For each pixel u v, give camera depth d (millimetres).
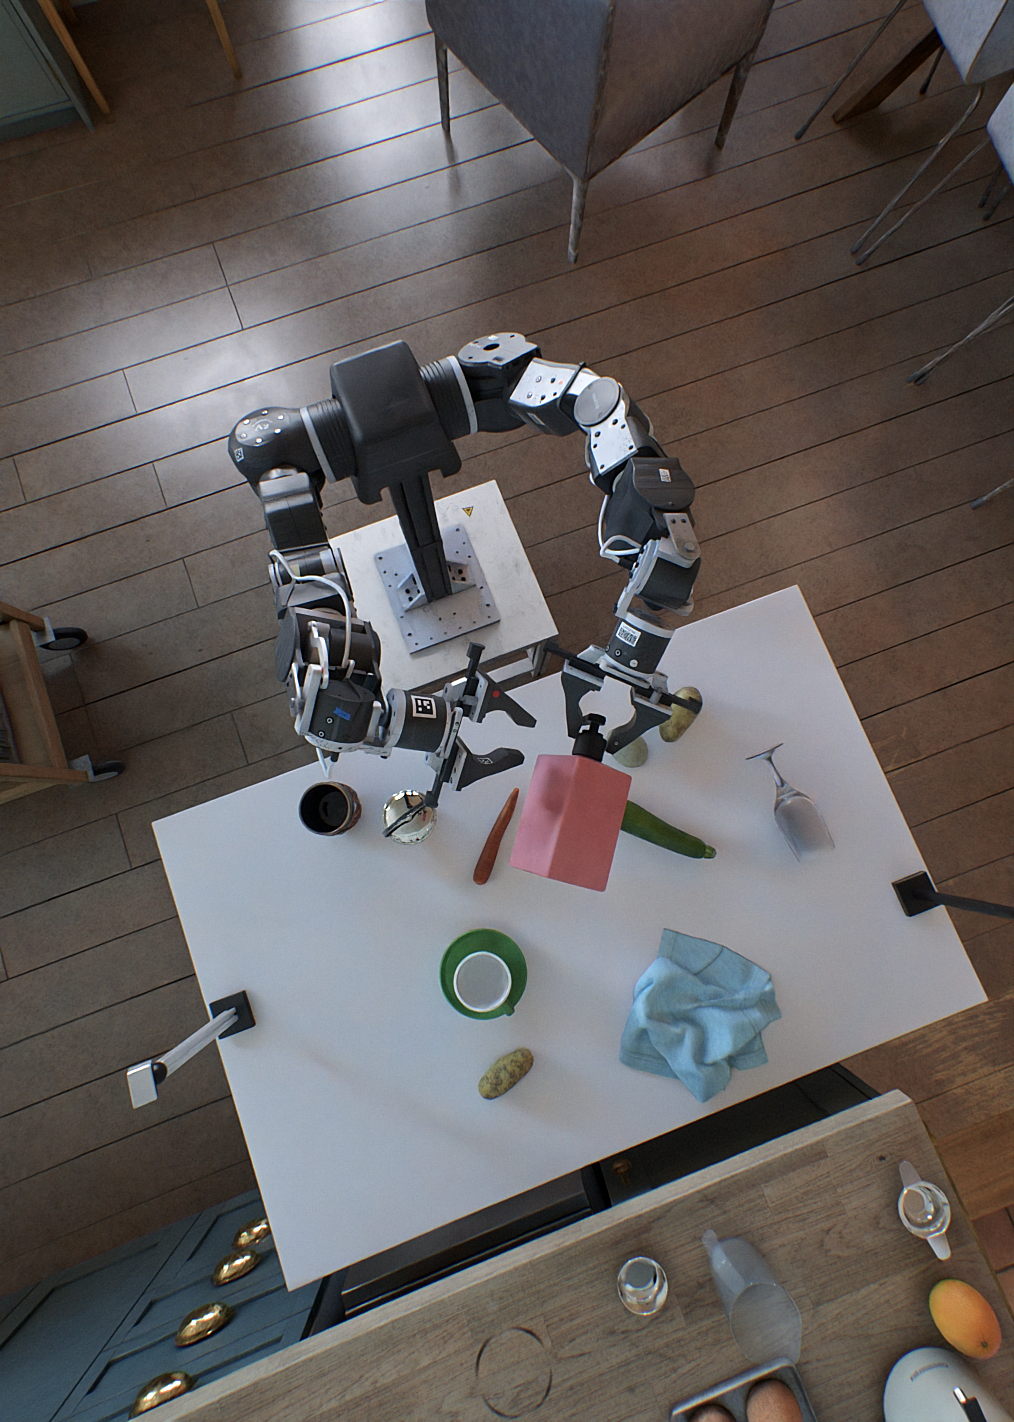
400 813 1093
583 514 2128
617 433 722
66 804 1987
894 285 2253
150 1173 1840
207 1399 971
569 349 2214
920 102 2356
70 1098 1867
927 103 2355
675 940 1159
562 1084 1126
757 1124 1194
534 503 2133
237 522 2119
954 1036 1901
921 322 2233
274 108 2344
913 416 2183
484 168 2314
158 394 2184
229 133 2328
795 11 2409
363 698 630
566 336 2221
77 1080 1874
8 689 1794
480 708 671
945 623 2081
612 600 2087
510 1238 1193
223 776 2001
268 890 1171
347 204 2291
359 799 1195
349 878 1175
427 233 2276
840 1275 992
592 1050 1134
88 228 2271
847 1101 1150
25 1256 1810
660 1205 1005
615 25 1818
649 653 692
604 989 1149
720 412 2183
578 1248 995
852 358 2213
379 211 2287
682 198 2300
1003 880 1966
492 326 2225
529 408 826
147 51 2373
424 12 2404
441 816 1191
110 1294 1477
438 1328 979
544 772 743
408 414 833
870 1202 1007
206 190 2296
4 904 1944
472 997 1111
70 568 2095
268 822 1188
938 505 2138
